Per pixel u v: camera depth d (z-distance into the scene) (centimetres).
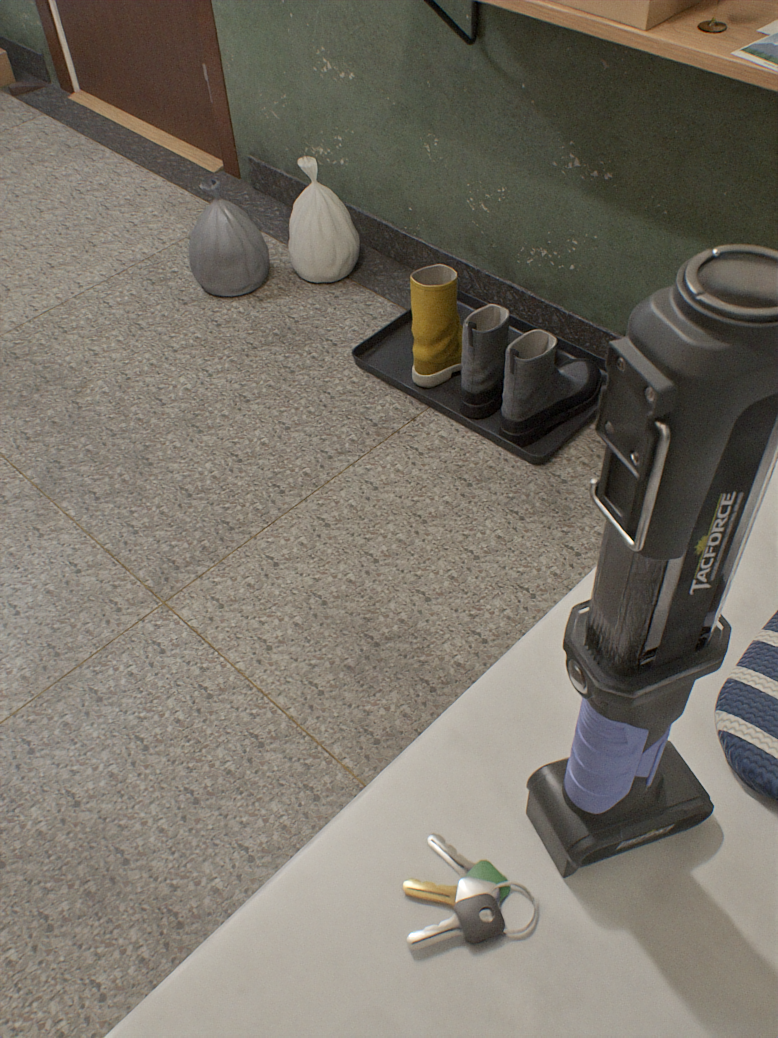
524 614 177.9
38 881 148.6
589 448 206.2
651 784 48.5
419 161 230.9
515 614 178.0
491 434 206.7
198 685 171.1
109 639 178.8
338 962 48.1
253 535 194.3
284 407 220.0
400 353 230.6
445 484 201.2
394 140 233.0
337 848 52.0
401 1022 46.1
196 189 288.1
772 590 62.1
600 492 31.9
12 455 213.7
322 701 167.6
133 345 238.3
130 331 242.3
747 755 52.5
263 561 189.6
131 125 316.9
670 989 46.5
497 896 49.4
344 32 224.5
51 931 143.4
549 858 51.1
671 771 51.2
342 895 50.3
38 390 228.4
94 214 281.3
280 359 231.8
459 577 184.5
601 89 183.9
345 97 236.9
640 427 27.8
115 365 233.4
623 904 49.3
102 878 148.5
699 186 180.5
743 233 179.5
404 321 237.2
